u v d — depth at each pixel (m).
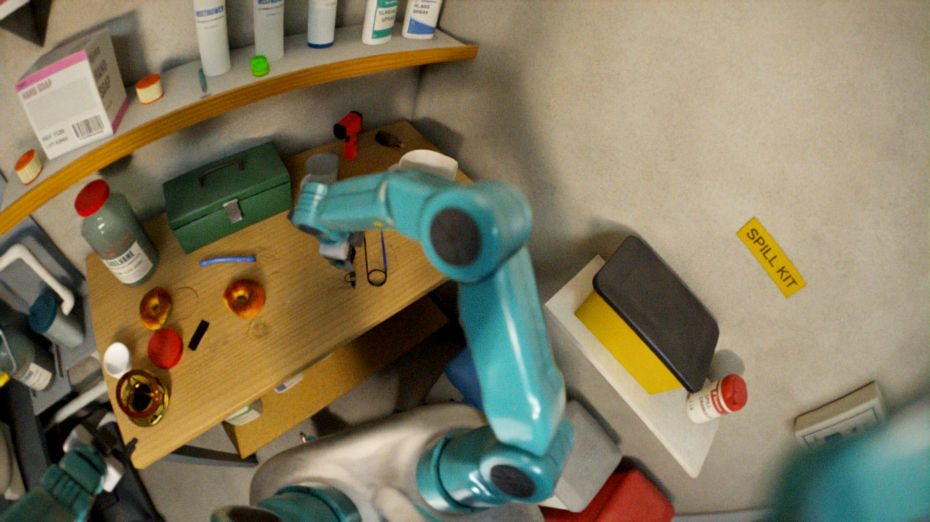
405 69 1.018
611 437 1.182
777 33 0.328
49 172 0.288
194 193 0.658
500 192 0.324
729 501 0.791
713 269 0.647
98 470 0.215
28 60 0.197
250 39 0.598
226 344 0.623
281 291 0.730
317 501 0.390
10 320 0.388
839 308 0.409
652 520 0.894
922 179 0.182
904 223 0.241
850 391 0.400
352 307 0.758
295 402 1.177
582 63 0.670
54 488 0.127
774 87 0.386
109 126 0.350
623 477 1.016
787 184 0.443
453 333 1.769
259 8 0.466
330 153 1.018
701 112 0.527
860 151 0.289
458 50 0.762
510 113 0.898
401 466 0.507
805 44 0.295
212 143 0.731
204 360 0.588
